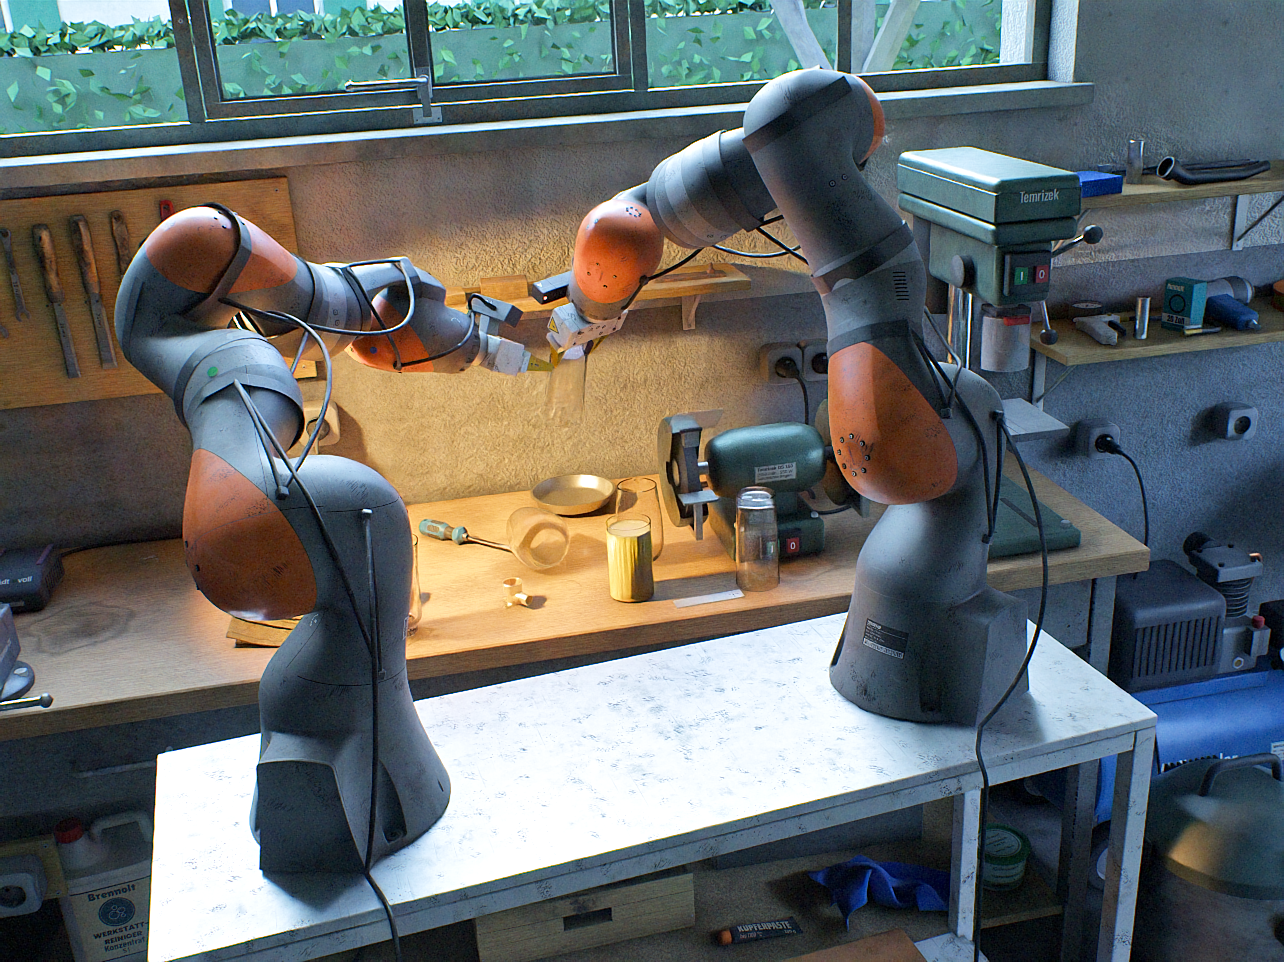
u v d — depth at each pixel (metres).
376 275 1.844
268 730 1.455
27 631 2.003
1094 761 2.256
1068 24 2.390
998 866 2.392
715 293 2.404
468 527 2.297
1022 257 1.929
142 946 2.331
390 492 1.422
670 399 2.460
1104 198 2.258
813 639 1.880
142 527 2.336
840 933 2.336
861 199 1.575
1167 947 2.249
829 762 1.587
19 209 2.085
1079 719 1.647
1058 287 2.548
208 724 1.878
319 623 1.461
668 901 2.340
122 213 2.112
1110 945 1.780
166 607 2.057
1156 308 2.610
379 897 1.388
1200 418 2.729
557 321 2.030
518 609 1.985
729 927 2.366
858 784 1.541
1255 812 2.158
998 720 1.655
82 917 2.273
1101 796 2.564
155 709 1.808
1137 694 2.571
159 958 1.324
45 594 2.074
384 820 1.482
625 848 1.453
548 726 1.697
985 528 1.649
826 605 1.979
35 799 1.863
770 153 1.575
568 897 2.286
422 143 2.168
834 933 2.337
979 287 2.007
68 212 2.102
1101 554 2.059
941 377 1.575
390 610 1.436
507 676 1.953
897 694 1.664
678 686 1.775
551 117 2.312
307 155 2.137
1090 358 2.344
